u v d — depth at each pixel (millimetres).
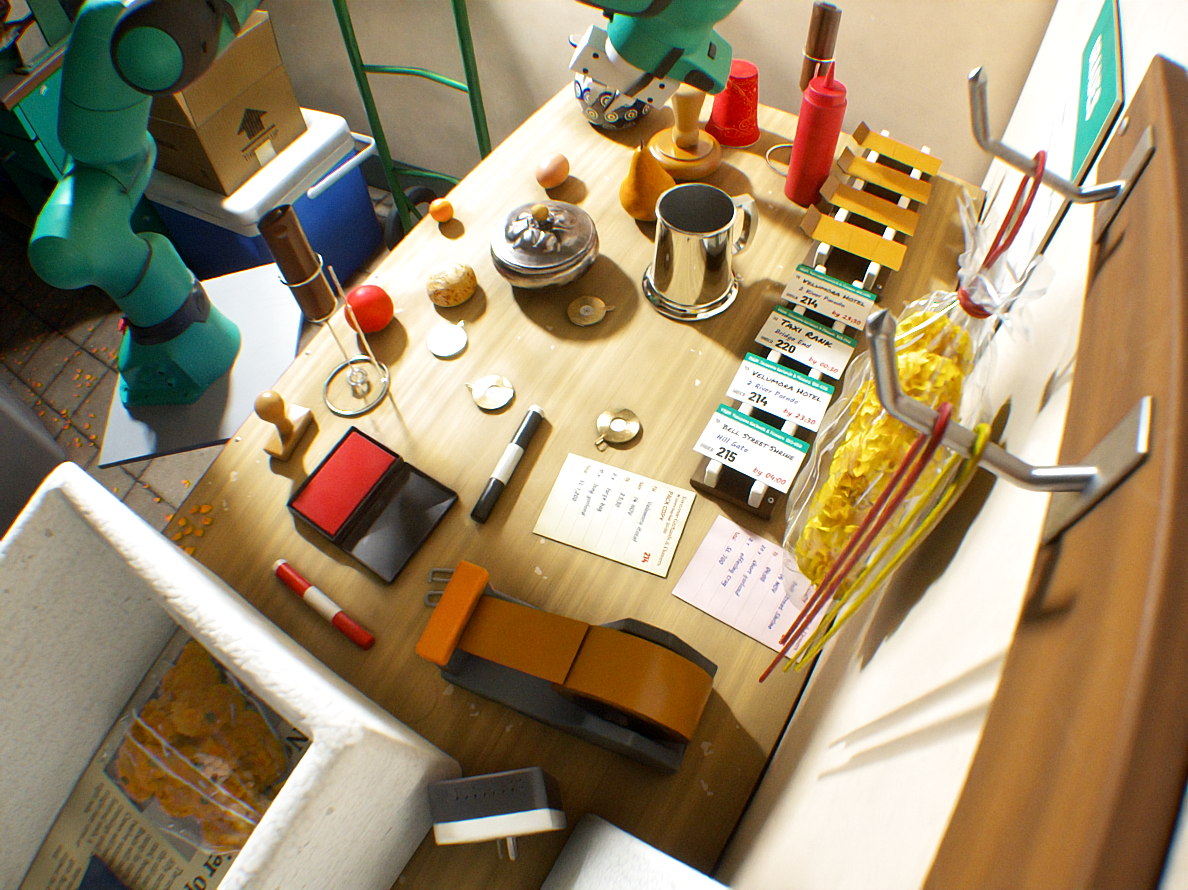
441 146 1698
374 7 1357
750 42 1098
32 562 408
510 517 679
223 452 708
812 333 730
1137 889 75
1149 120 176
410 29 1382
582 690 479
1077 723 101
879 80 1046
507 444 715
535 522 677
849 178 895
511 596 645
